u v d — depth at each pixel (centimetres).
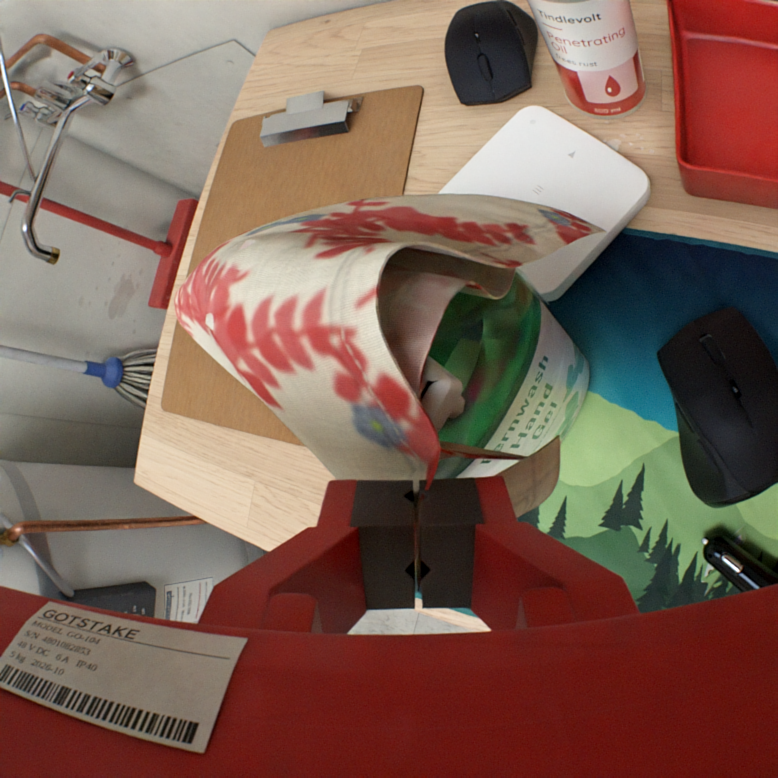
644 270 32.1
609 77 29.5
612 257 33.2
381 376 9.0
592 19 24.2
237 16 50.9
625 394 31.8
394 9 44.9
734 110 29.6
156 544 85.7
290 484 41.9
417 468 9.9
